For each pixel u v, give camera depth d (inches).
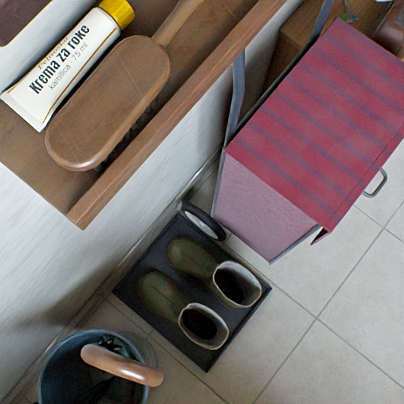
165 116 16.83
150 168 39.53
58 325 49.63
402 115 33.20
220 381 54.30
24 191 23.87
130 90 16.05
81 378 49.26
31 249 29.70
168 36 16.54
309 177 32.19
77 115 15.84
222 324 45.70
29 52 17.17
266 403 53.85
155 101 17.30
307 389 54.20
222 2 18.35
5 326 35.47
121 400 53.18
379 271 57.13
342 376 54.54
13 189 22.81
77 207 16.10
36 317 40.78
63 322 50.64
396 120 33.12
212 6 18.31
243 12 18.26
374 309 56.17
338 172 32.28
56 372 40.67
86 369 51.74
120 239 47.22
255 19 17.67
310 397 54.02
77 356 46.41
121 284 56.03
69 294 44.91
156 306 54.03
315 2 44.28
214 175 59.50
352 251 57.61
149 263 56.92
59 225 30.95
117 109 15.90
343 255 57.49
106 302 56.07
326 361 54.87
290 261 57.28
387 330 55.67
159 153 38.83
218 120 48.26
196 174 56.28
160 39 16.44
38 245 30.23
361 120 33.10
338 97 33.46
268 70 52.17
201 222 54.52
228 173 36.58
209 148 53.59
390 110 33.27
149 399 53.82
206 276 52.35
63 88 16.92
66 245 34.76
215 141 53.77
